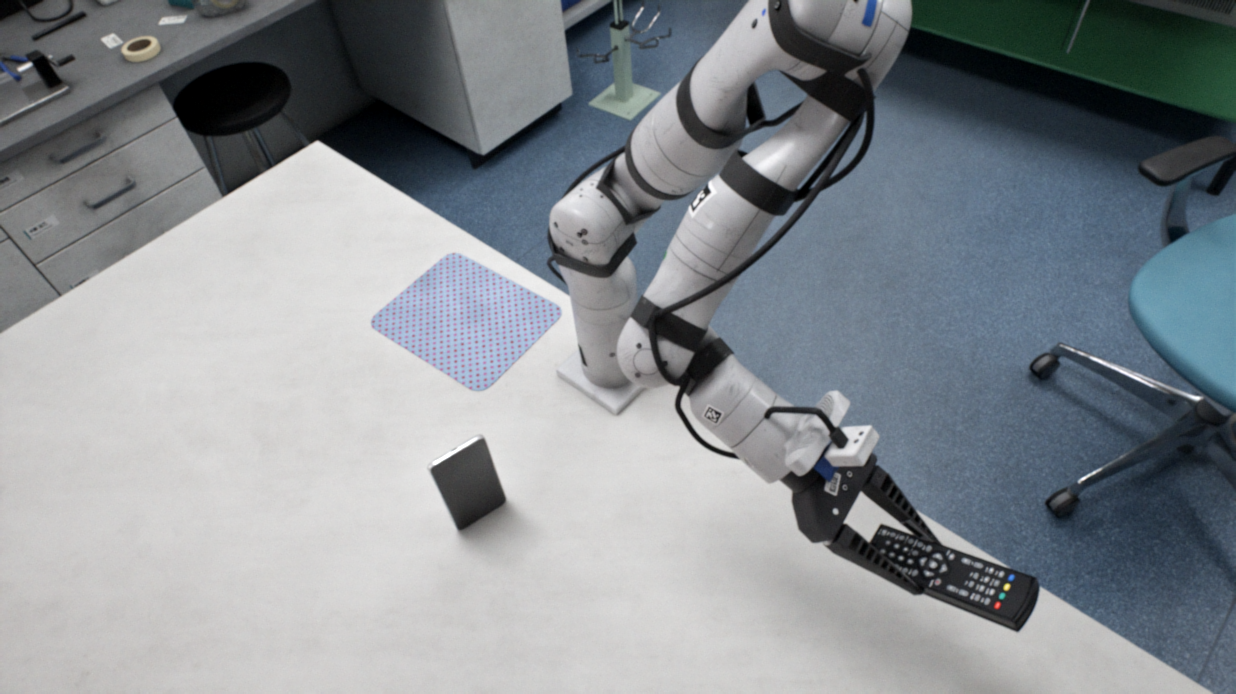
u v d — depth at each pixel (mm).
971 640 942
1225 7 2645
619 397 1183
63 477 1191
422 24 2519
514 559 1052
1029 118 2817
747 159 695
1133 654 918
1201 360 1513
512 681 954
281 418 1227
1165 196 2522
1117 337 2196
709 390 762
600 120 3010
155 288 1432
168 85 2586
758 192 678
